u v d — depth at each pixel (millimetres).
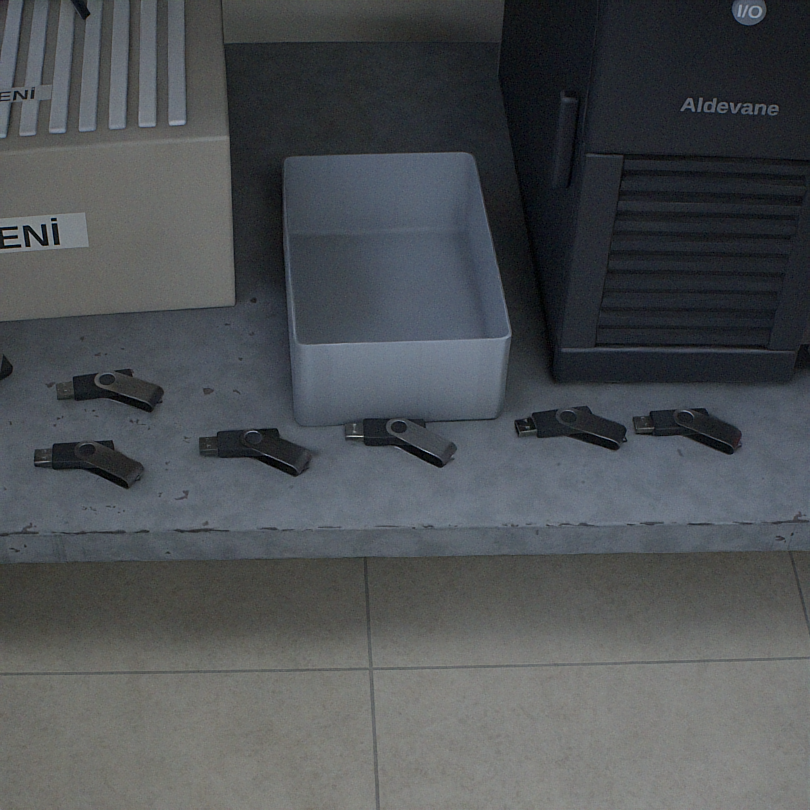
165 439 1089
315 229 1215
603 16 890
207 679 1164
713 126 948
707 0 879
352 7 1489
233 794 1106
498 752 1128
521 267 1202
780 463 1082
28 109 1068
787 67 914
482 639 1189
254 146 1292
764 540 1063
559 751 1129
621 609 1207
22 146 1048
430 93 1342
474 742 1133
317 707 1151
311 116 1319
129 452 1081
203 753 1126
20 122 1061
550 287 1115
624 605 1209
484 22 1505
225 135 1055
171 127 1060
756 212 1000
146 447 1084
